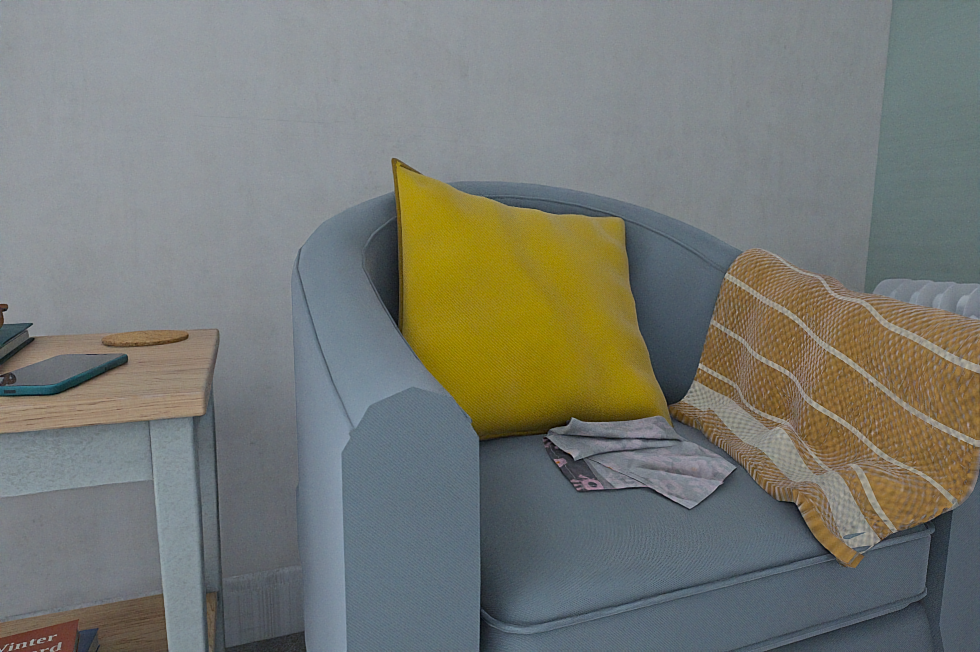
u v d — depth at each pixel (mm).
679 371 1033
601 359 828
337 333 551
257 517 1065
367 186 1053
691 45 1246
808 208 1420
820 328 779
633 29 1194
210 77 945
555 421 802
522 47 1118
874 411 705
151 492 998
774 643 567
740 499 643
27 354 714
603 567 525
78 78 885
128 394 542
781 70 1336
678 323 1026
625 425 769
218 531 924
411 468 421
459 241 838
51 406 516
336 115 1019
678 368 1034
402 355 502
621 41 1188
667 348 1042
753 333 859
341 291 640
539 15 1121
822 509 601
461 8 1069
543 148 1161
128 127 916
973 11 1270
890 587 621
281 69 979
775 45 1321
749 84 1311
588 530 574
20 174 876
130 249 939
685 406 921
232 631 1062
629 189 1241
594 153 1201
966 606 682
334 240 779
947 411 634
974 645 699
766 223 1381
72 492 956
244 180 983
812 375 759
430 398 419
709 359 930
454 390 758
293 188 1011
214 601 908
